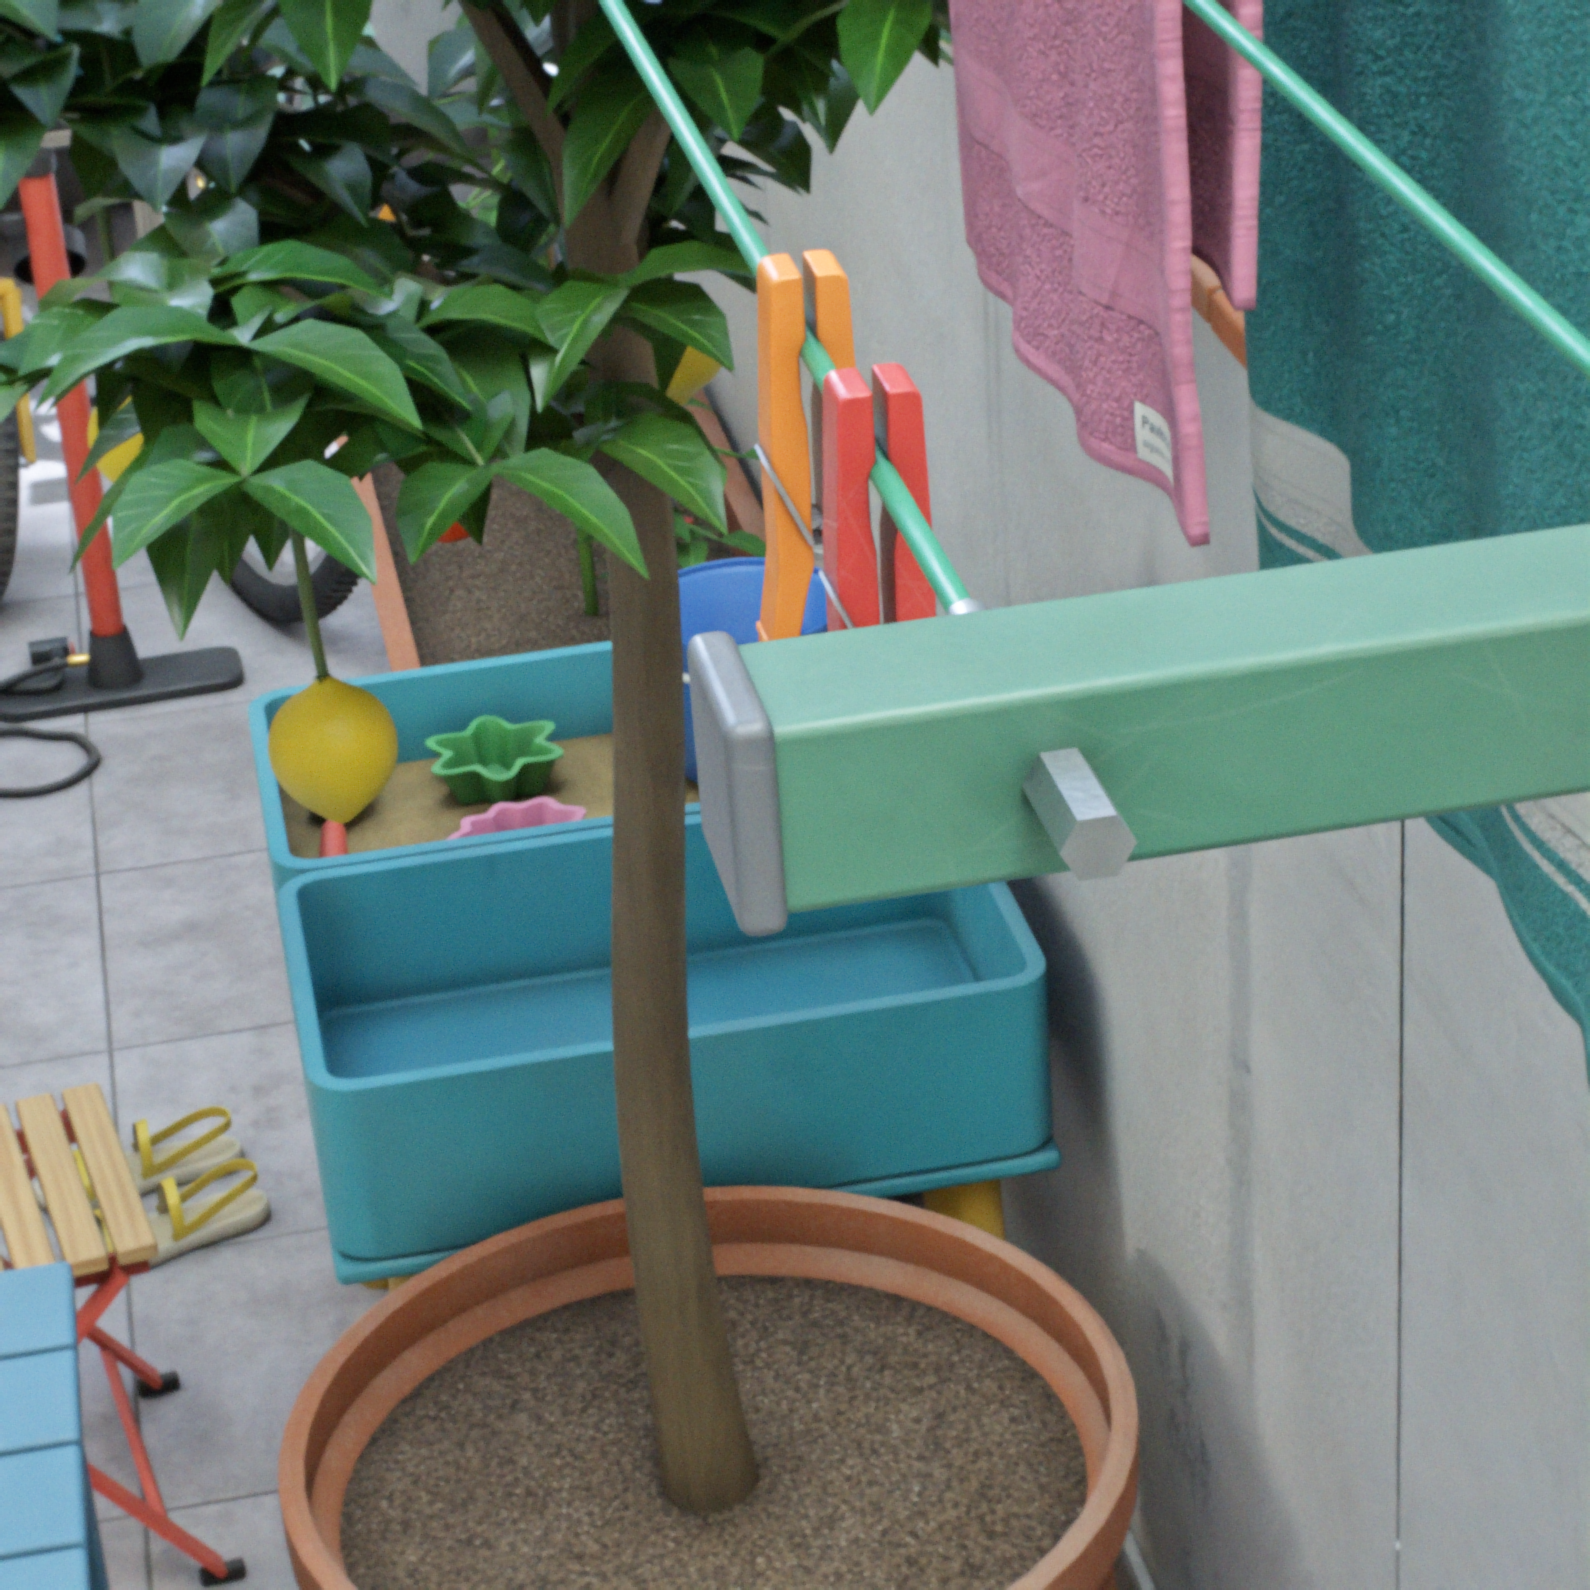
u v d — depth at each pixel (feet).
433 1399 7.528
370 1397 7.512
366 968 8.592
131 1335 9.869
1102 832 1.440
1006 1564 6.962
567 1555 7.062
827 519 1.804
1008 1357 7.535
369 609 13.752
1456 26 3.910
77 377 5.026
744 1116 7.871
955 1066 7.913
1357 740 1.511
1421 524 4.220
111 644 13.141
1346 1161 6.290
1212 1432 7.523
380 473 12.270
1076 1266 8.607
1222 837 1.518
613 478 6.238
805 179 6.457
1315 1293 6.604
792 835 1.482
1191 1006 7.186
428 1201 7.819
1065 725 1.484
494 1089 7.734
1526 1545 5.634
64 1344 7.189
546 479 5.308
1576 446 3.722
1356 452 4.303
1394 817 1.530
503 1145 7.795
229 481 4.949
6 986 11.510
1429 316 4.088
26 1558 6.621
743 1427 7.148
